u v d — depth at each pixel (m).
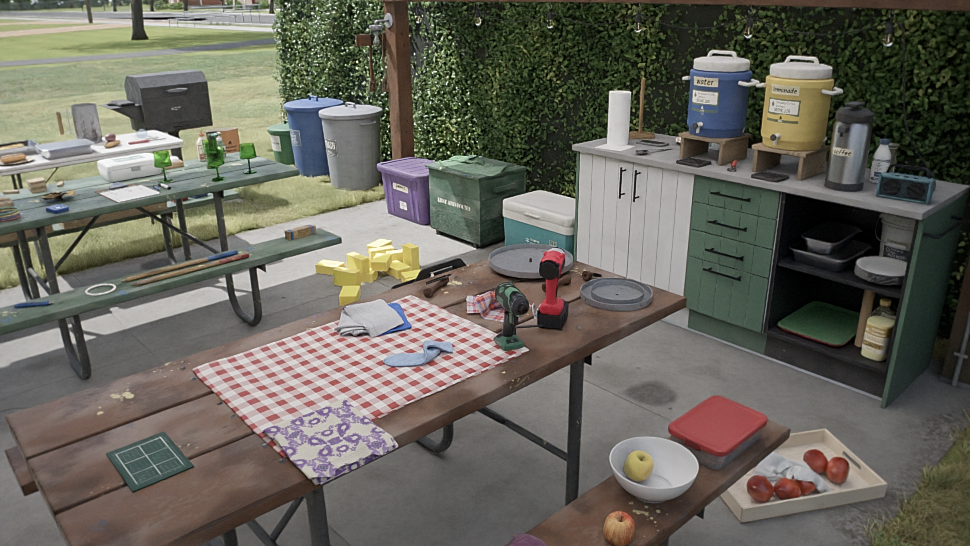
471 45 5.807
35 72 17.589
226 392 1.856
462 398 1.825
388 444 1.639
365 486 2.705
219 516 1.421
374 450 1.617
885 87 3.581
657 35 4.523
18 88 14.578
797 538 2.403
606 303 2.299
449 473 2.772
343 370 1.963
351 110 6.490
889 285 3.082
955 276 3.610
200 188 3.817
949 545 2.356
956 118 3.425
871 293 3.210
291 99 8.133
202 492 1.491
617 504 1.909
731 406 2.211
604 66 4.888
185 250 4.523
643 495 1.847
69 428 1.713
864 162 3.038
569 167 5.384
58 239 5.417
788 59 3.260
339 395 1.842
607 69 4.861
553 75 5.243
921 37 3.418
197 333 3.933
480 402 1.838
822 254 3.258
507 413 3.157
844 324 3.509
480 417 3.131
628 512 1.879
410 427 1.707
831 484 2.653
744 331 3.633
